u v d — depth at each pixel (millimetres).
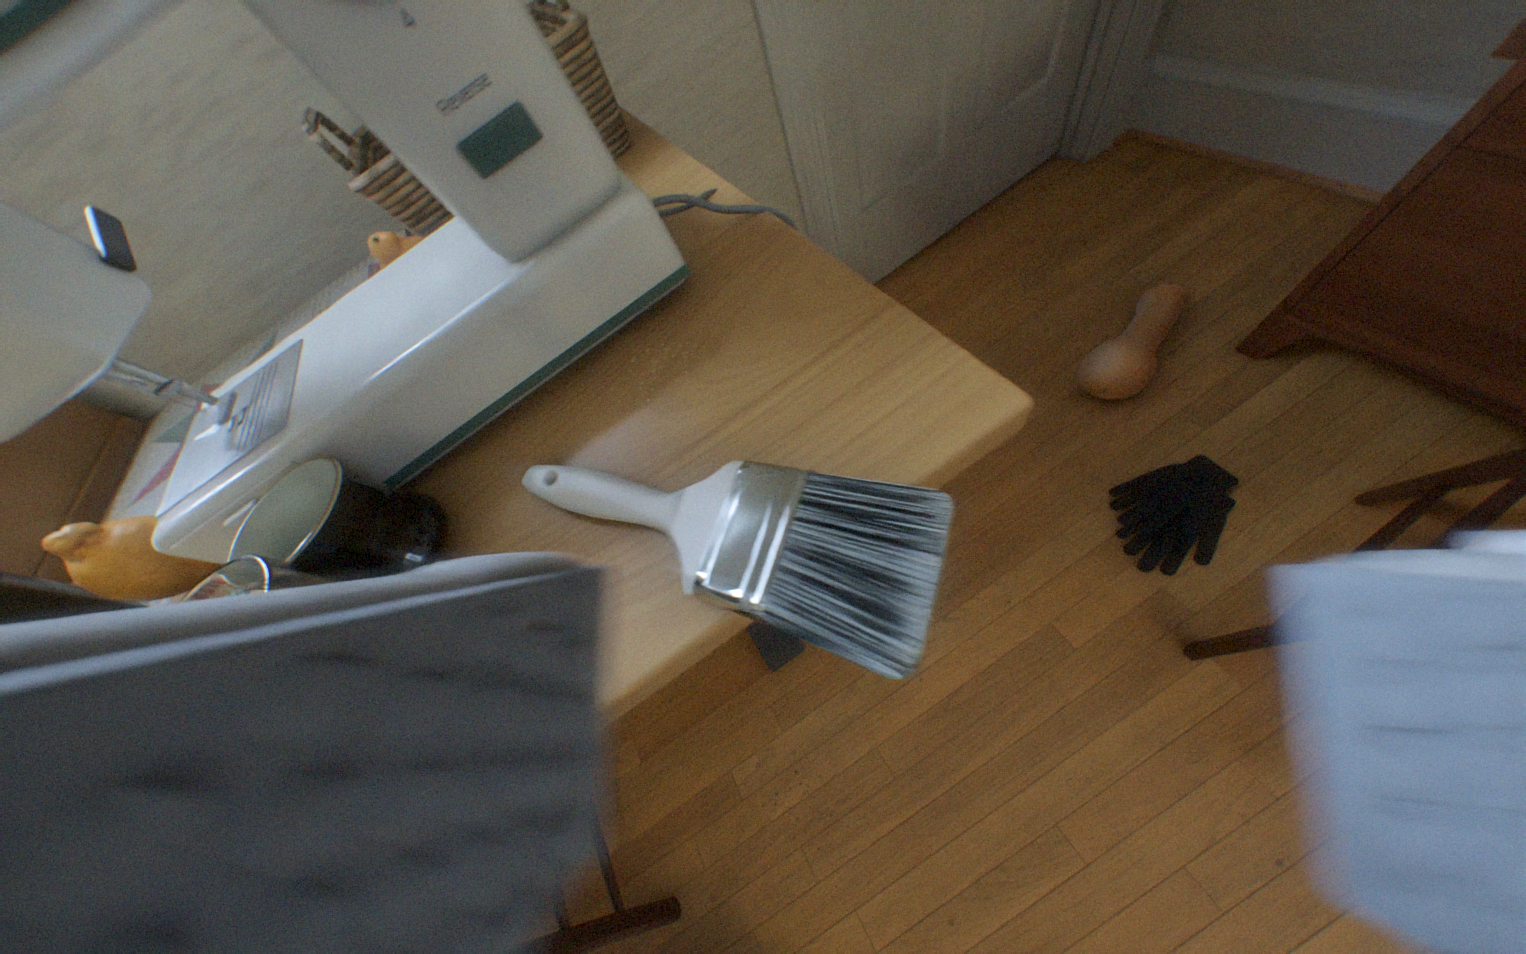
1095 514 835
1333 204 955
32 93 165
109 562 301
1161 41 1073
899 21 813
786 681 881
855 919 690
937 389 213
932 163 1083
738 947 721
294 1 160
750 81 689
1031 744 715
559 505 249
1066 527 841
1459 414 726
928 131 1014
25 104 167
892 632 154
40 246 217
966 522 906
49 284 210
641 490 228
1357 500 714
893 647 153
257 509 241
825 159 837
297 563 211
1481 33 734
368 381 256
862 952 671
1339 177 953
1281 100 957
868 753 782
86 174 448
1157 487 808
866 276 1243
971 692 773
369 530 235
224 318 576
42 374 203
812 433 226
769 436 234
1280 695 649
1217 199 1053
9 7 145
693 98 667
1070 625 770
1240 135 1045
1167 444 849
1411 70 810
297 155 509
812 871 734
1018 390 200
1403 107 835
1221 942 567
